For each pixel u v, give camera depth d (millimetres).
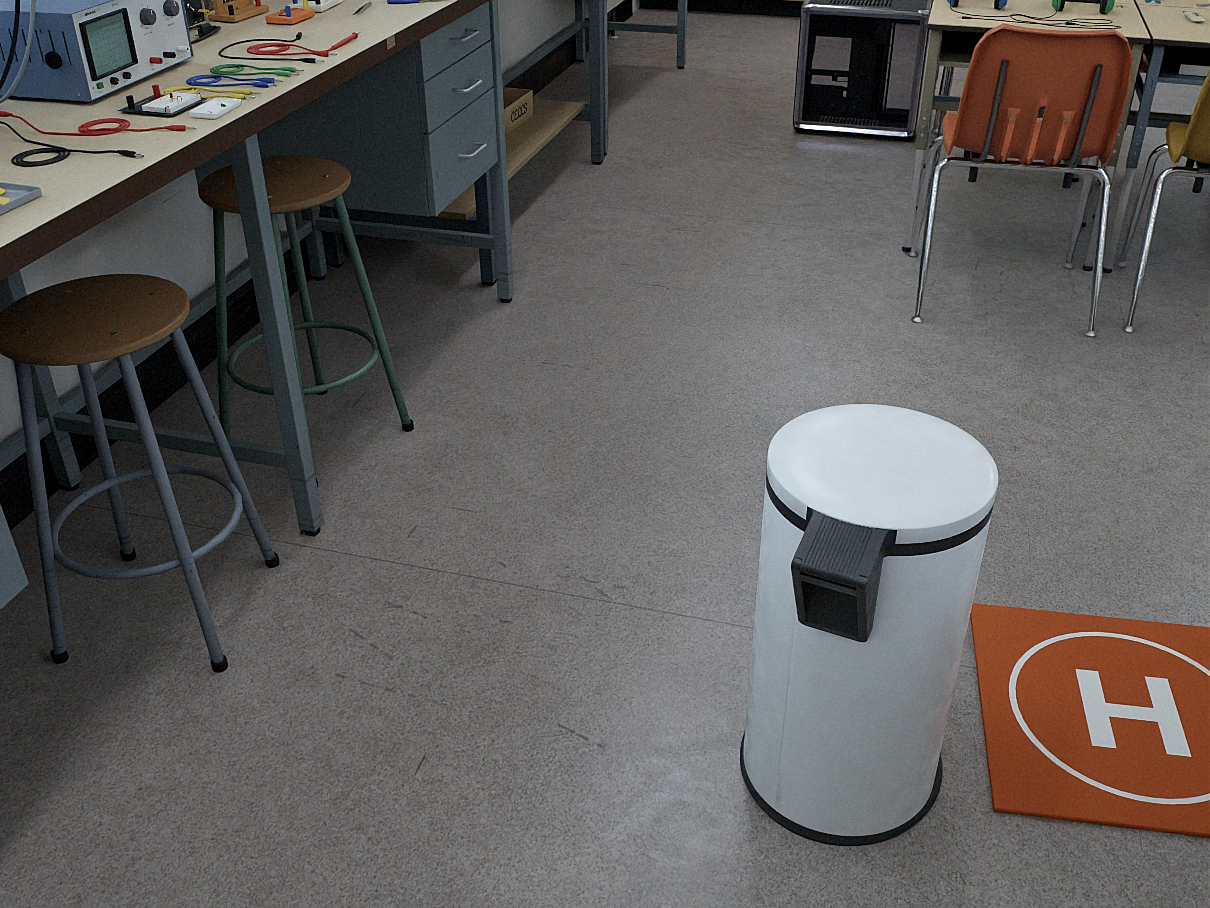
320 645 2127
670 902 1663
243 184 1996
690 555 2345
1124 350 3074
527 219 3887
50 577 2006
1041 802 1795
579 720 1965
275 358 2180
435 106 2672
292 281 3395
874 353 3067
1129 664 2052
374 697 2014
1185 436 2710
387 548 2372
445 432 2749
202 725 1960
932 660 1567
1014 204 3979
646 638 2137
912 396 2876
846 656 1550
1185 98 5067
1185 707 1961
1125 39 2745
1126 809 1780
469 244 3277
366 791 1838
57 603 2036
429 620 2184
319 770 1875
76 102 1937
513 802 1818
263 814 1800
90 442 2641
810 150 4472
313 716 1976
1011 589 2246
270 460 2333
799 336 3153
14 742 1927
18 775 1866
